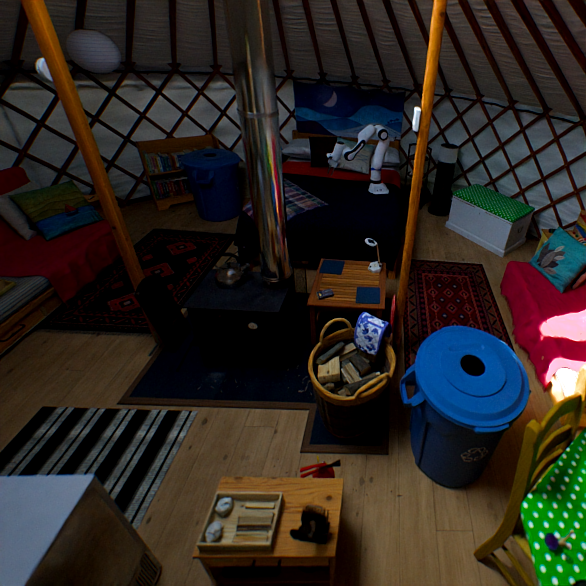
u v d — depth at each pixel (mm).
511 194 4493
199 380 2275
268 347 2266
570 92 3066
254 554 1292
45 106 3268
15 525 965
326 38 3409
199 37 3258
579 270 2849
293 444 2004
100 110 3551
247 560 1334
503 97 4007
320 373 1894
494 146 4391
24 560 908
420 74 4041
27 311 2364
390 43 3324
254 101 1671
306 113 4512
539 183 4189
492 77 3515
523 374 1752
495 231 3950
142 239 3545
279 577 1493
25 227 2767
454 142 4618
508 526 1379
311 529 1277
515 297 2999
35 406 2038
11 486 1039
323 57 3899
